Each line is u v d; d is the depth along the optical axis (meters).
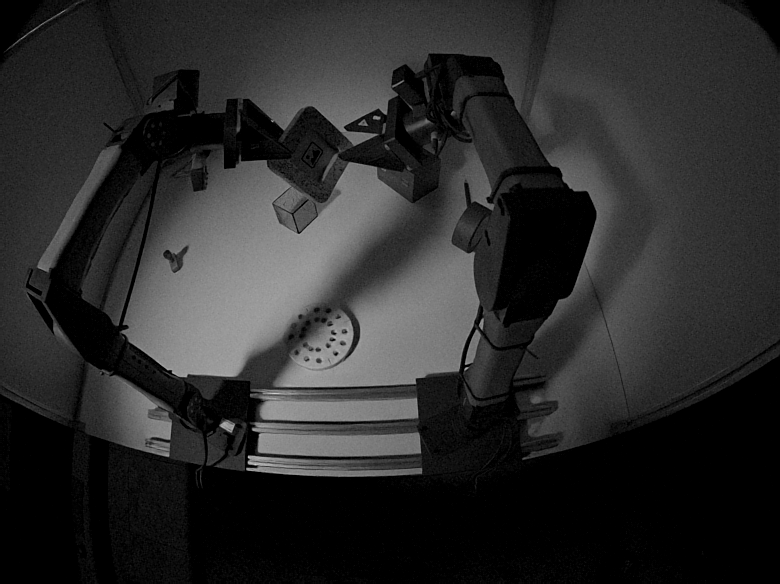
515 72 0.914
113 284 0.791
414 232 0.862
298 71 0.892
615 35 0.476
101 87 0.630
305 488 1.165
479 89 0.312
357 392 0.631
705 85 0.293
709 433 1.127
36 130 0.411
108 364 0.301
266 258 0.825
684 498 0.969
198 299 0.763
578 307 0.742
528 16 0.732
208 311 0.746
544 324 0.721
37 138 0.423
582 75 0.659
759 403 0.837
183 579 0.852
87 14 0.422
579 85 0.686
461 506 1.122
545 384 0.647
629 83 0.494
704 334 0.388
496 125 0.289
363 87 0.968
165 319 0.732
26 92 0.326
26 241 0.444
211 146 0.417
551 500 1.101
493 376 0.405
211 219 0.908
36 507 0.658
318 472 0.564
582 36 0.598
